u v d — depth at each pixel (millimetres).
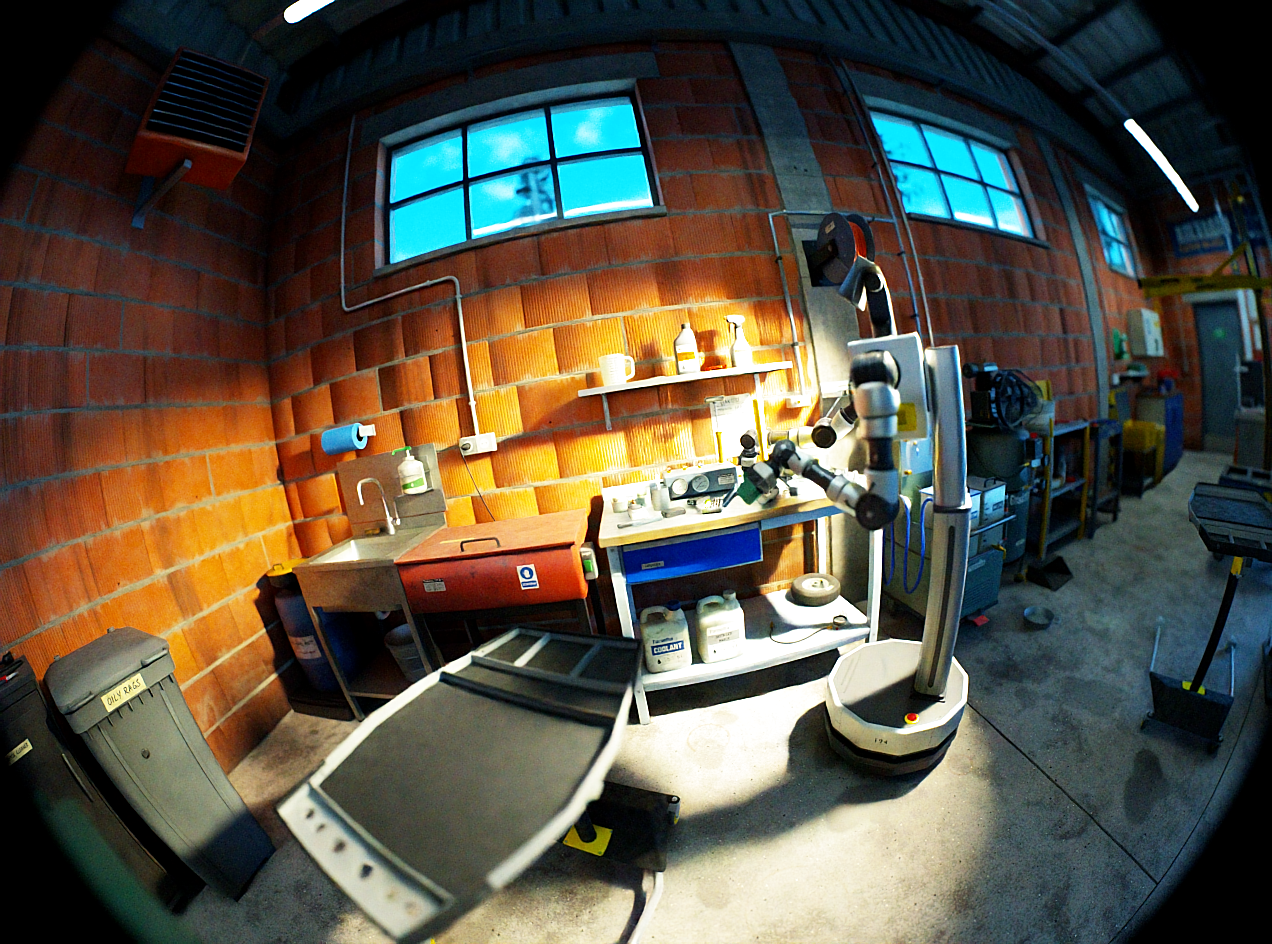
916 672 993
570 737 626
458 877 322
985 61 1643
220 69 540
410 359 1831
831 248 1575
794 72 1661
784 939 479
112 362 692
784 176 1748
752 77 1651
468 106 1642
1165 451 1659
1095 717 607
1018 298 1878
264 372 1762
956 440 835
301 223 1682
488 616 1328
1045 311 1895
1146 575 996
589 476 1934
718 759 1215
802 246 1802
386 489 1898
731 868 752
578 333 1848
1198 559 709
